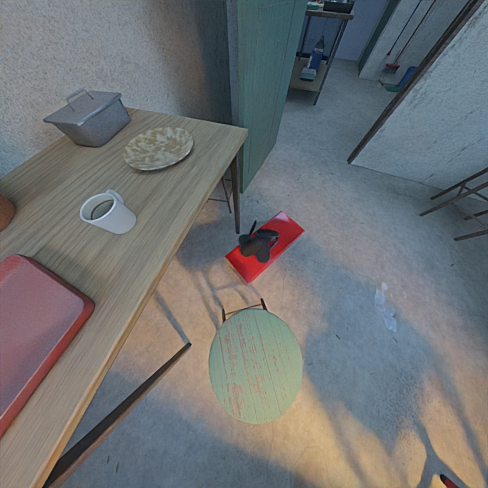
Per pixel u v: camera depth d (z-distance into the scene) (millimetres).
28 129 358
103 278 226
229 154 361
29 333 188
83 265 235
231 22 903
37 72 338
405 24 1943
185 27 659
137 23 487
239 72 538
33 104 351
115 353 193
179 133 378
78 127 325
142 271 232
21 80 321
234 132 406
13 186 319
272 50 631
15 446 143
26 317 197
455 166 1121
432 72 786
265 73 669
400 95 928
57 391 165
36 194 307
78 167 345
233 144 380
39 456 140
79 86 417
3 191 312
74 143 392
